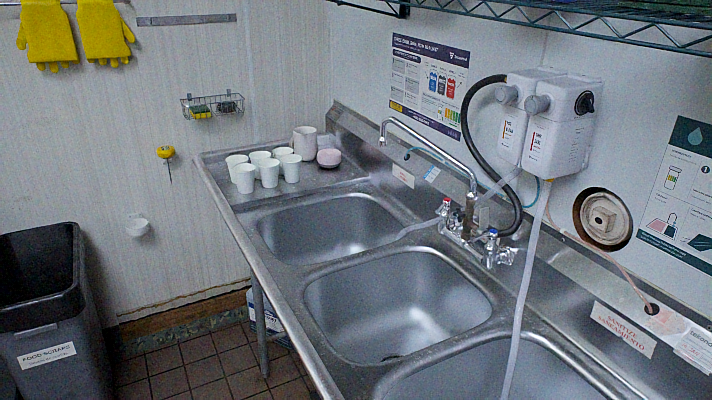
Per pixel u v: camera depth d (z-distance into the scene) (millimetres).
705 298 930
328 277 1465
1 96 1693
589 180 1108
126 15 1766
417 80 1638
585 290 1121
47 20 1601
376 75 1881
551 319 1238
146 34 1822
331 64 2223
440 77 1522
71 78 1769
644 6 653
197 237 2280
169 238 2216
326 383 974
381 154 1873
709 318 924
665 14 617
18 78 1694
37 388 1644
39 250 1908
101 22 1674
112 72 1823
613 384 1072
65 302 1537
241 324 2496
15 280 1893
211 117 2071
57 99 1776
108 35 1700
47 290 1984
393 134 1845
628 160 1013
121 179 2004
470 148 1380
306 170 2039
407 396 1141
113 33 1705
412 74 1657
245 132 2172
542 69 1122
